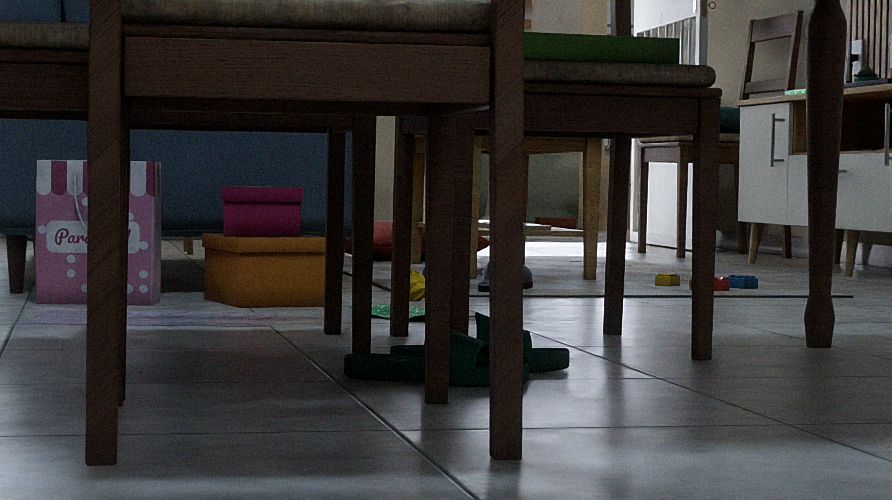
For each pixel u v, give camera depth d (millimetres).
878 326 3331
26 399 2070
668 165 7145
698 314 2645
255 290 3565
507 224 1679
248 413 1978
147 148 3865
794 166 5416
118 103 1619
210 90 1645
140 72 1633
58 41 2043
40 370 2376
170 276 4614
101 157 1615
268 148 3924
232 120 2531
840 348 2872
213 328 3068
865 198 4920
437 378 2082
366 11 1699
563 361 2456
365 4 1700
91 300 1611
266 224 3614
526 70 2556
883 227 4807
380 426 1890
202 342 2808
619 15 3015
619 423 1942
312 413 1986
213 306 3582
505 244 1678
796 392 2256
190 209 3892
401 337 2950
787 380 2392
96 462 1609
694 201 2653
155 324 3124
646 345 2872
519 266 1680
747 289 4332
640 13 7510
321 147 3946
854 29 5882
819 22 2841
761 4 6781
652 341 2946
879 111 5514
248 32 1676
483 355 2347
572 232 4652
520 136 1683
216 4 1675
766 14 6731
